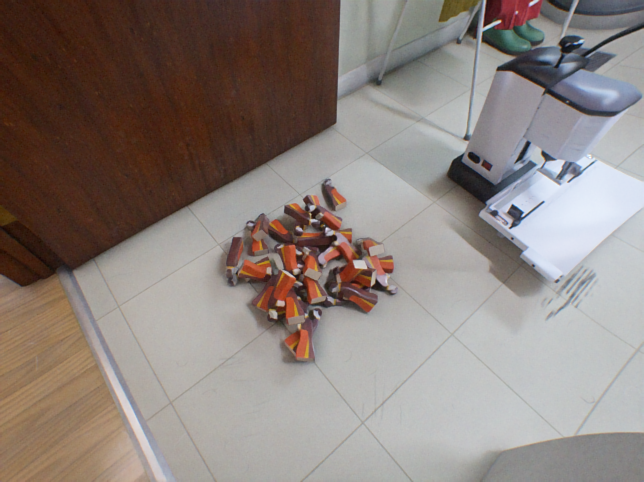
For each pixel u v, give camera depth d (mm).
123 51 747
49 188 821
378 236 1069
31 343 891
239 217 1119
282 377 837
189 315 931
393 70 1599
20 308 947
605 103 792
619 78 1533
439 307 934
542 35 1691
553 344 871
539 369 837
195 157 1042
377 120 1392
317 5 988
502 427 767
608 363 844
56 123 748
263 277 957
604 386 815
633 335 884
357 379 832
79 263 1003
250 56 955
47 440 769
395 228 1086
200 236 1078
